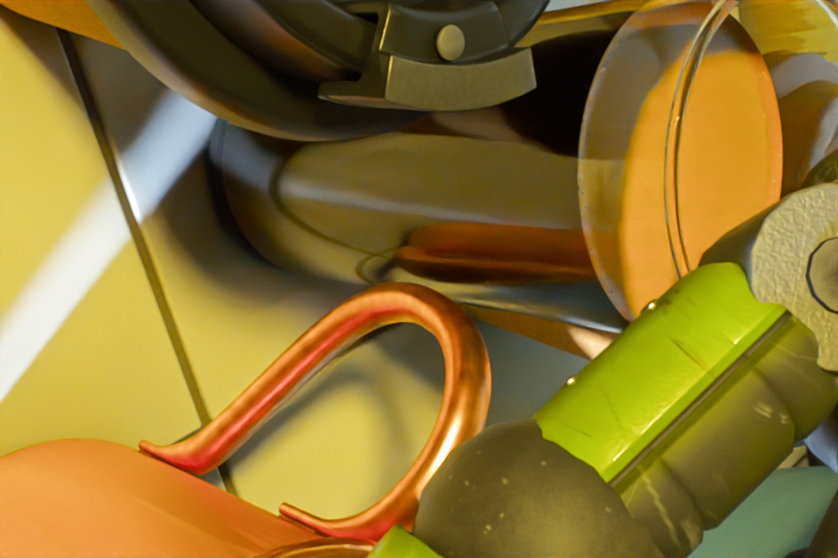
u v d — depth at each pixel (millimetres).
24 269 233
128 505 192
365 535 181
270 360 276
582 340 269
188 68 141
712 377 89
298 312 281
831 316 91
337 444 293
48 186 235
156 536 178
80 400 244
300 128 155
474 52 148
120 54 243
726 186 194
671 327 92
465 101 144
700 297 92
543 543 85
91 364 245
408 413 309
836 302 91
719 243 104
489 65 146
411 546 88
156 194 252
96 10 138
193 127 256
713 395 89
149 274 254
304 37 135
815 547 93
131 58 245
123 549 176
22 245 232
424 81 139
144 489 200
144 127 248
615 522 85
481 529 86
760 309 91
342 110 158
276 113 151
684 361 90
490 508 86
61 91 235
